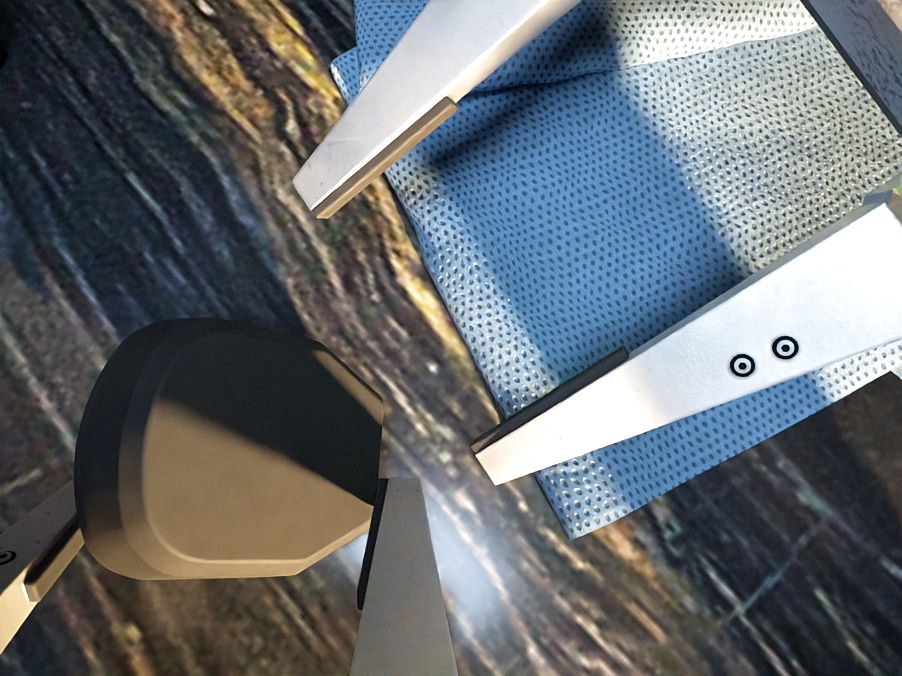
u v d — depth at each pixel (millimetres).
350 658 150
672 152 182
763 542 160
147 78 184
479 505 159
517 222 173
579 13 178
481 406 165
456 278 166
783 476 164
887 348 170
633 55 179
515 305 163
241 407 121
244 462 120
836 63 191
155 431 110
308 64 187
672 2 180
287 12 191
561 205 177
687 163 181
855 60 106
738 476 164
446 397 165
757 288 101
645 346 112
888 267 95
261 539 120
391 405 164
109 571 152
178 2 190
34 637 148
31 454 158
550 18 112
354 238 175
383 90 116
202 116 181
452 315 169
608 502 149
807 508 162
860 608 157
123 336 166
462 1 109
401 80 114
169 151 179
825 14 105
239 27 189
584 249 174
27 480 157
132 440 110
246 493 119
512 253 169
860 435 167
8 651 148
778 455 165
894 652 155
